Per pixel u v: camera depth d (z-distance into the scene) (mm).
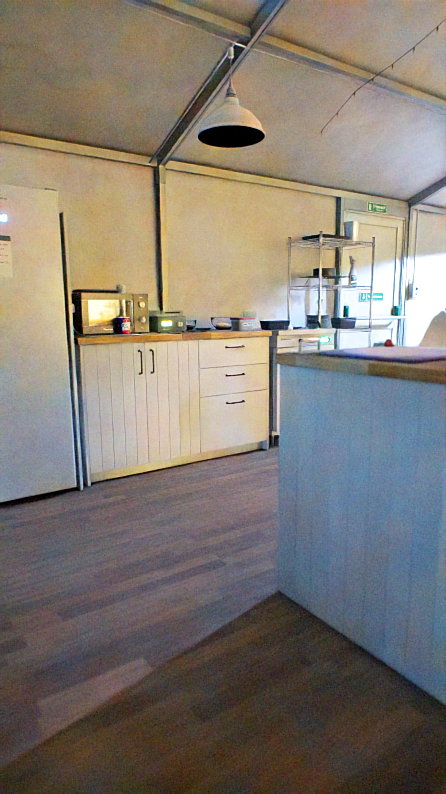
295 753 1247
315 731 1311
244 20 2767
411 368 1353
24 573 2119
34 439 2857
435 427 1326
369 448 1516
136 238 3845
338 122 3831
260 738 1291
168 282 4046
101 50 2772
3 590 1990
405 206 5447
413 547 1423
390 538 1487
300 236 4740
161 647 1644
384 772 1193
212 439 3636
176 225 4015
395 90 3496
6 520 2660
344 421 1588
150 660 1584
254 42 2825
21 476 2846
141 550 2312
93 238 3659
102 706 1401
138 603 1893
